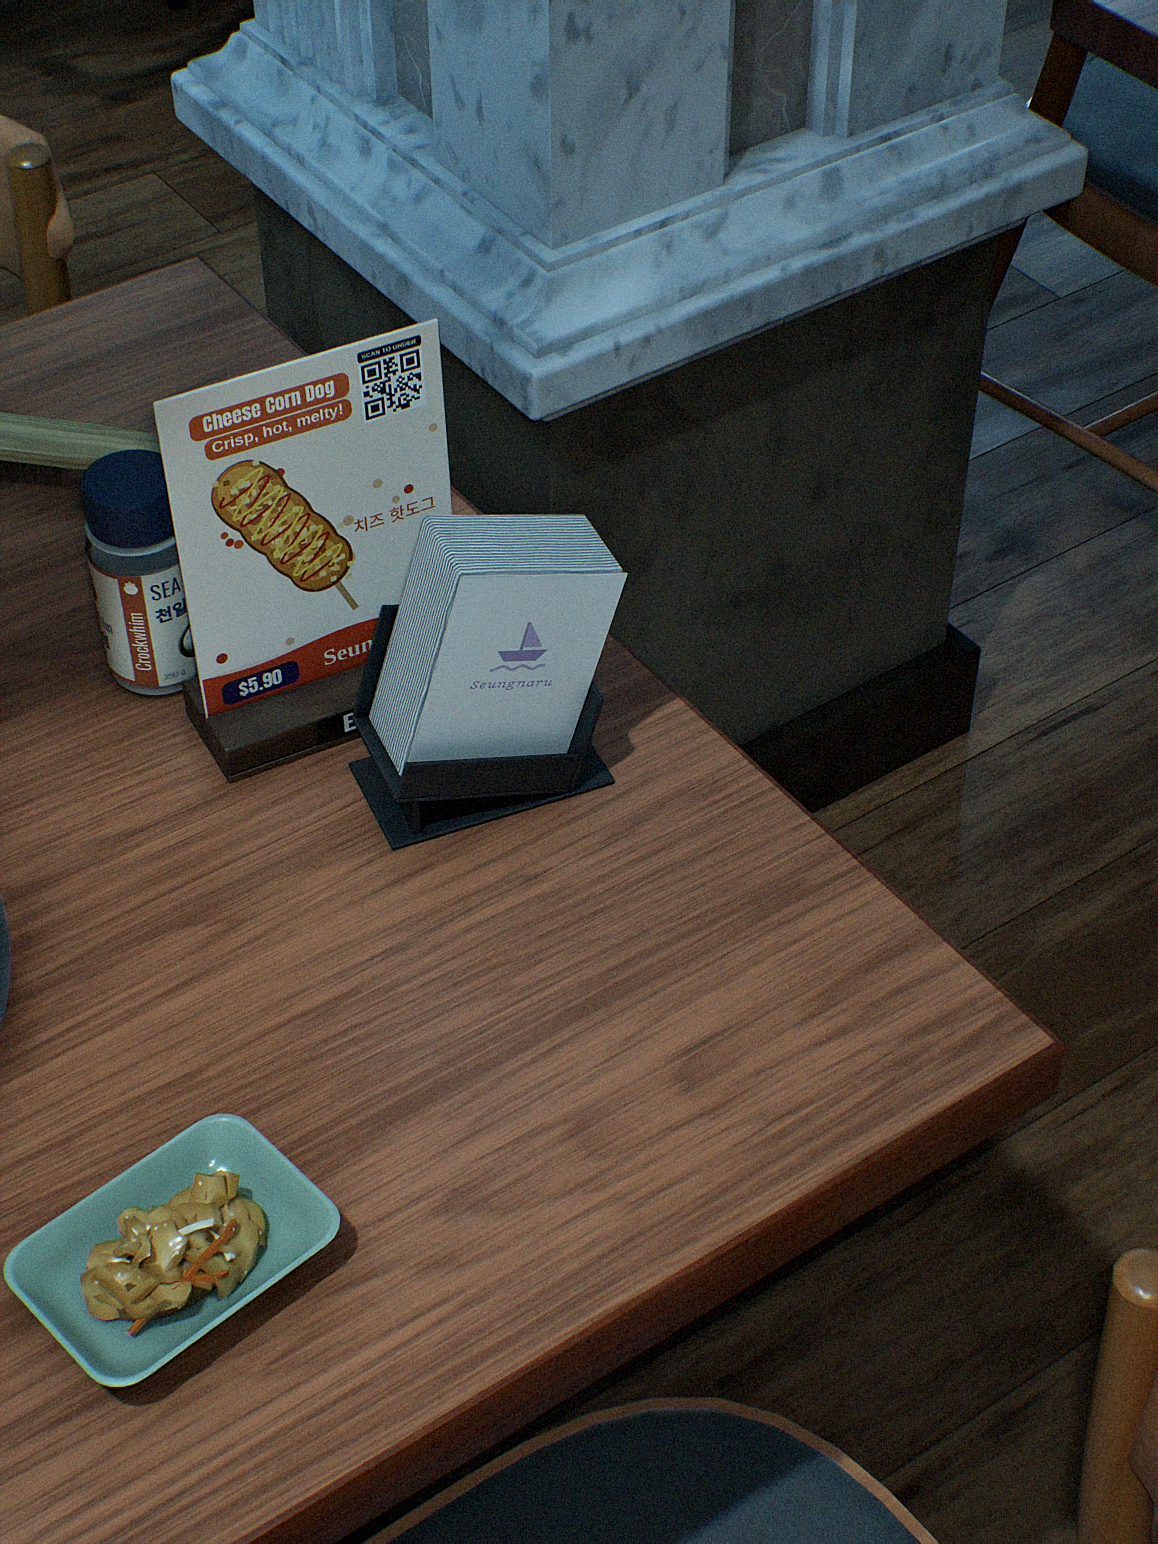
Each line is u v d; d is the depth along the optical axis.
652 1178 1.072
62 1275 1.026
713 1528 1.257
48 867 1.212
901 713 2.269
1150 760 2.333
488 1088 1.109
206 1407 0.990
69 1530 0.951
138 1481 0.966
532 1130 1.092
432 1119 1.097
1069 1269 1.914
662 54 1.670
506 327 1.724
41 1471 0.970
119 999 1.149
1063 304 2.904
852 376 1.976
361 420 1.193
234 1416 0.987
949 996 1.148
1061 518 2.605
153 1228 1.013
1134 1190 1.968
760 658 2.128
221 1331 1.016
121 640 1.272
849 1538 1.254
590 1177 1.073
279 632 1.248
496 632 1.165
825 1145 1.085
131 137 3.199
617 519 1.907
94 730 1.284
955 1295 1.897
